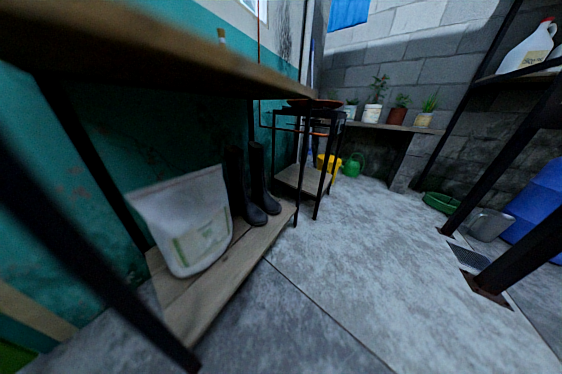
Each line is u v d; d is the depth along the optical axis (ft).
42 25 0.342
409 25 3.917
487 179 2.421
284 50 3.352
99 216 1.416
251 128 3.066
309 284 2.084
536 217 2.543
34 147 1.008
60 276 1.276
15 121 0.920
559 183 2.326
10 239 1.008
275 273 2.211
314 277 2.178
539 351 1.465
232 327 1.617
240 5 2.135
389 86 4.635
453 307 1.848
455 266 2.392
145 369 1.296
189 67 0.710
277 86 1.172
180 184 1.437
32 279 1.139
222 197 1.674
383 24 4.244
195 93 1.924
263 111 3.296
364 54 4.776
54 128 1.063
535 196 2.582
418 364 1.397
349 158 5.759
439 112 4.092
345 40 4.981
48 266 1.200
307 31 3.742
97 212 1.396
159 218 1.206
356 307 1.840
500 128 3.476
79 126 1.153
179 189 1.429
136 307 0.675
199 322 1.262
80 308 1.451
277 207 2.634
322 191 3.270
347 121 5.010
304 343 1.527
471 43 3.358
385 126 4.348
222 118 2.405
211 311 1.340
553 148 3.072
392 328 1.653
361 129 5.592
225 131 2.531
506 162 2.229
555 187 2.360
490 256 2.588
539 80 2.787
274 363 1.389
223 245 1.818
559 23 2.609
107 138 1.329
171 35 0.504
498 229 2.689
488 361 1.408
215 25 1.899
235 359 1.399
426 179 4.779
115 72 0.830
